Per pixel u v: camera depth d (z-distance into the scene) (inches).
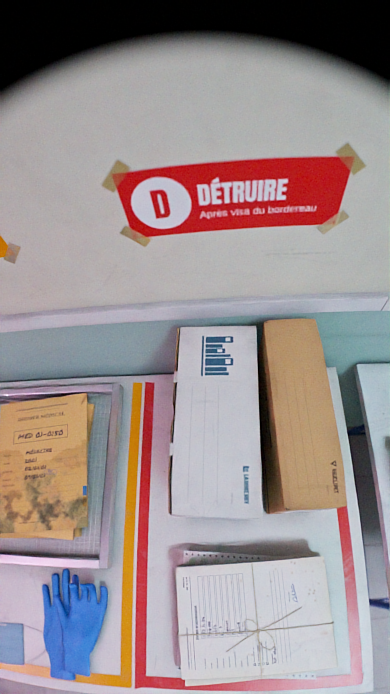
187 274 21.48
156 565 27.70
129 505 29.62
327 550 27.10
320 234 18.32
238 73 10.61
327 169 14.44
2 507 28.32
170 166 14.41
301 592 23.71
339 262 20.42
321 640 22.39
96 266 20.54
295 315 25.90
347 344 30.24
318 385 21.66
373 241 18.64
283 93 11.30
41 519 27.73
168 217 17.19
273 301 23.37
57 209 16.34
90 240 18.51
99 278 21.61
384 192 15.44
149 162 14.21
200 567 24.90
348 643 24.37
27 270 20.50
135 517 29.24
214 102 11.73
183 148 13.62
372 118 11.91
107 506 28.60
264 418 26.61
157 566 27.67
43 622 26.51
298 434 20.61
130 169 14.50
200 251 19.61
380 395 31.93
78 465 29.18
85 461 29.27
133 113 12.05
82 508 27.87
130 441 31.73
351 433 50.10
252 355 22.82
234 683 23.97
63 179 14.73
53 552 28.61
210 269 21.08
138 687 24.28
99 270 20.90
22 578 27.93
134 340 29.12
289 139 13.18
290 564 24.48
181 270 21.12
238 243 19.05
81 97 11.19
